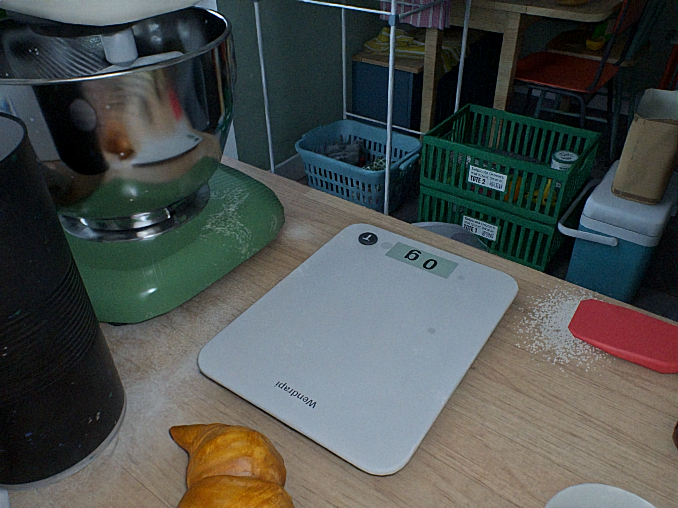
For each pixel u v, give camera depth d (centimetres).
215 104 42.3
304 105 235.7
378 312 42.8
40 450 31.8
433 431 36.1
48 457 32.3
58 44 50.9
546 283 48.0
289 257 51.7
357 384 37.1
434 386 36.9
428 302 43.6
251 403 38.2
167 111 38.6
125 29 43.7
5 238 25.5
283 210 53.2
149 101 37.4
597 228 168.8
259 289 48.0
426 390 36.6
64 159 37.7
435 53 224.9
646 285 185.9
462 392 38.7
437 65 229.7
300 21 215.8
